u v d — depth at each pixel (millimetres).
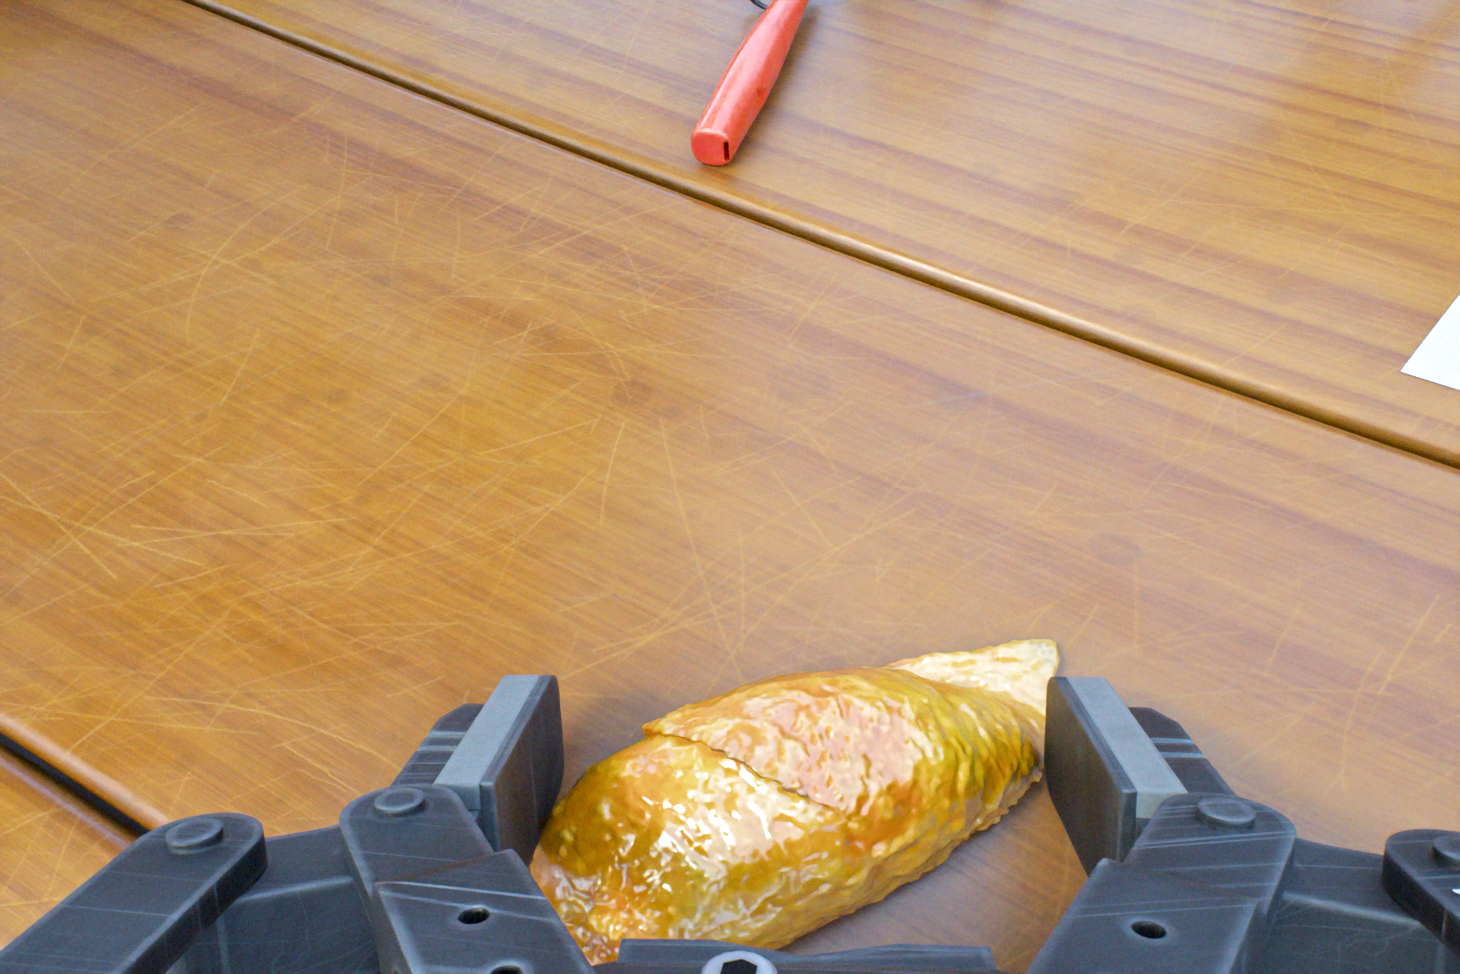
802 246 245
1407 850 119
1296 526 200
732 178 258
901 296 235
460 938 99
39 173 269
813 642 192
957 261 240
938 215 247
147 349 237
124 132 276
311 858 129
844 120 266
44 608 204
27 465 222
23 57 293
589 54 285
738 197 255
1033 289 234
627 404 223
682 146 264
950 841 161
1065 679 164
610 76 280
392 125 273
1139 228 242
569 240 249
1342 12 276
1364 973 118
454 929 100
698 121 254
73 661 198
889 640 191
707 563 202
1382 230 237
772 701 159
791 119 268
